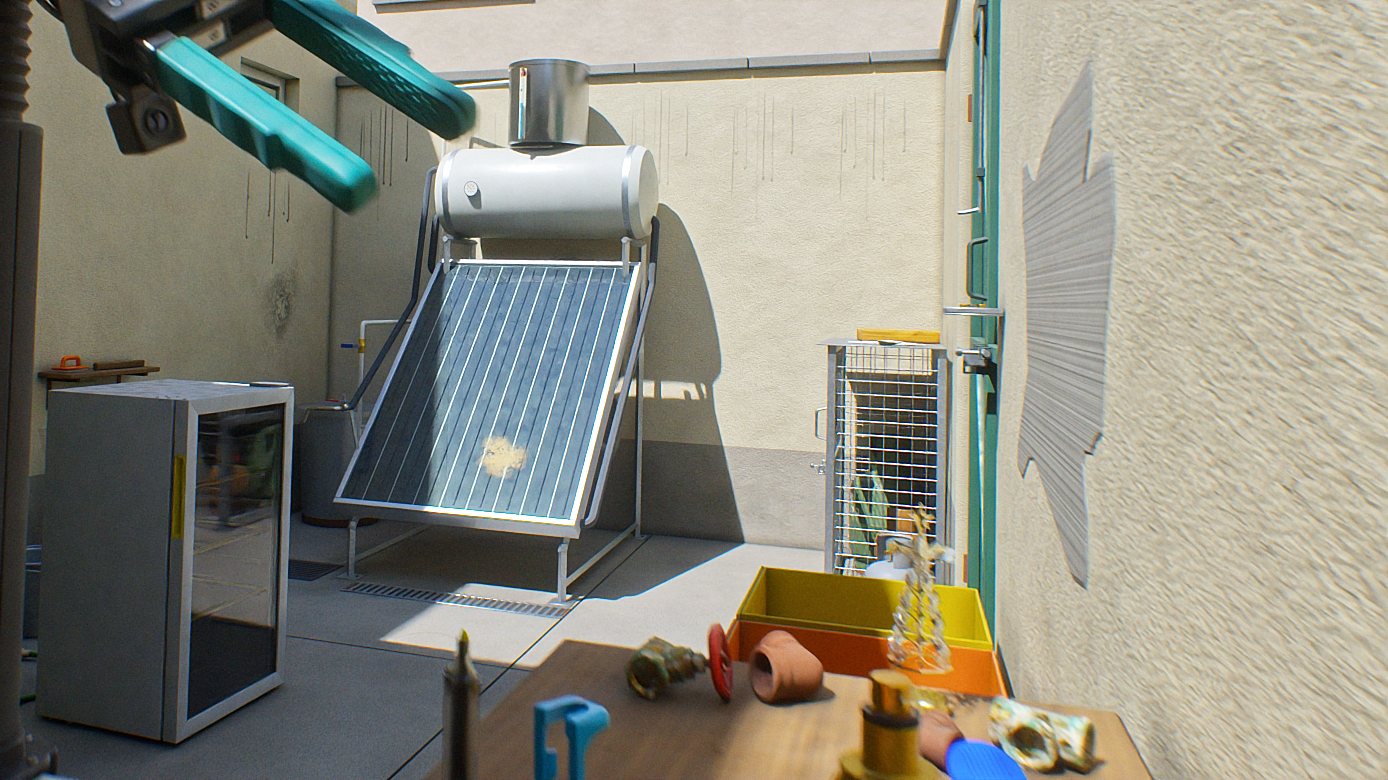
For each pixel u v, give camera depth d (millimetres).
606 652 980
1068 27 1322
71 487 2859
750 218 5255
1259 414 607
